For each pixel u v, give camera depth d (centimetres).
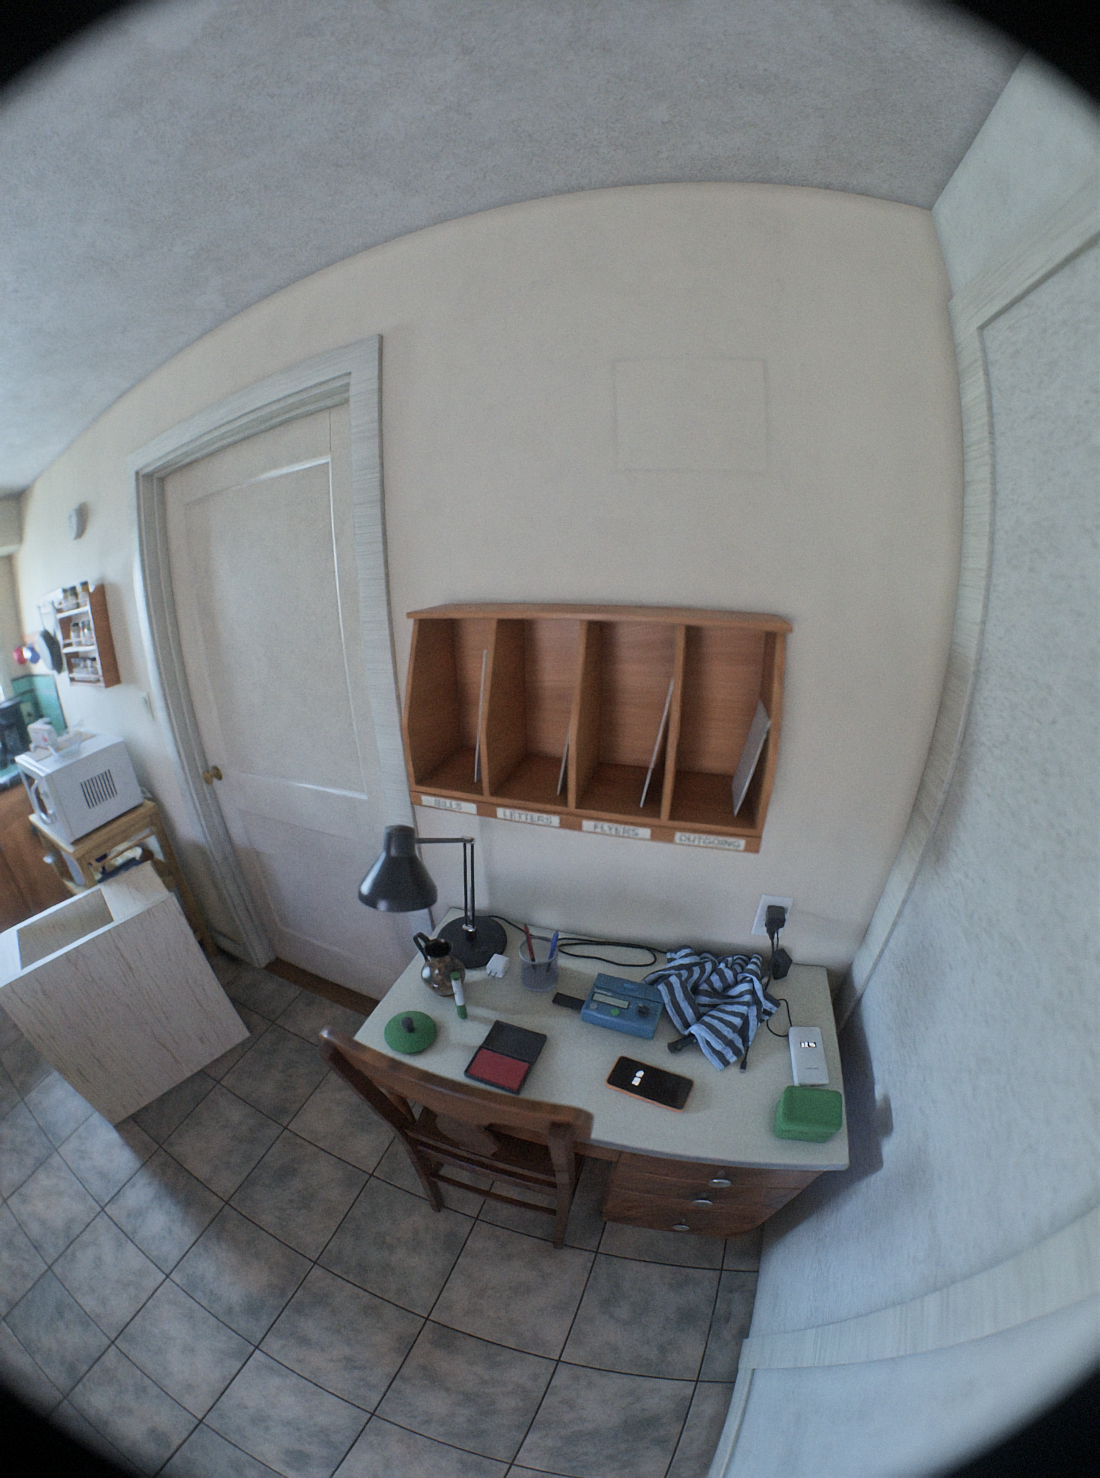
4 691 173.6
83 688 160.8
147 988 111.0
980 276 30.3
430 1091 52.4
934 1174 35.1
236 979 171.2
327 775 133.0
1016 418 37.1
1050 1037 27.1
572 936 110.8
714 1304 62.1
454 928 110.9
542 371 70.5
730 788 80.5
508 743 86.3
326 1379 37.9
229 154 27.7
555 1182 69.4
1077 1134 16.5
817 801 82.5
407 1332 56.6
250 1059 135.3
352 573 105.7
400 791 110.8
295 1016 157.9
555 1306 66.7
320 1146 108.6
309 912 163.5
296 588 113.9
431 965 91.2
